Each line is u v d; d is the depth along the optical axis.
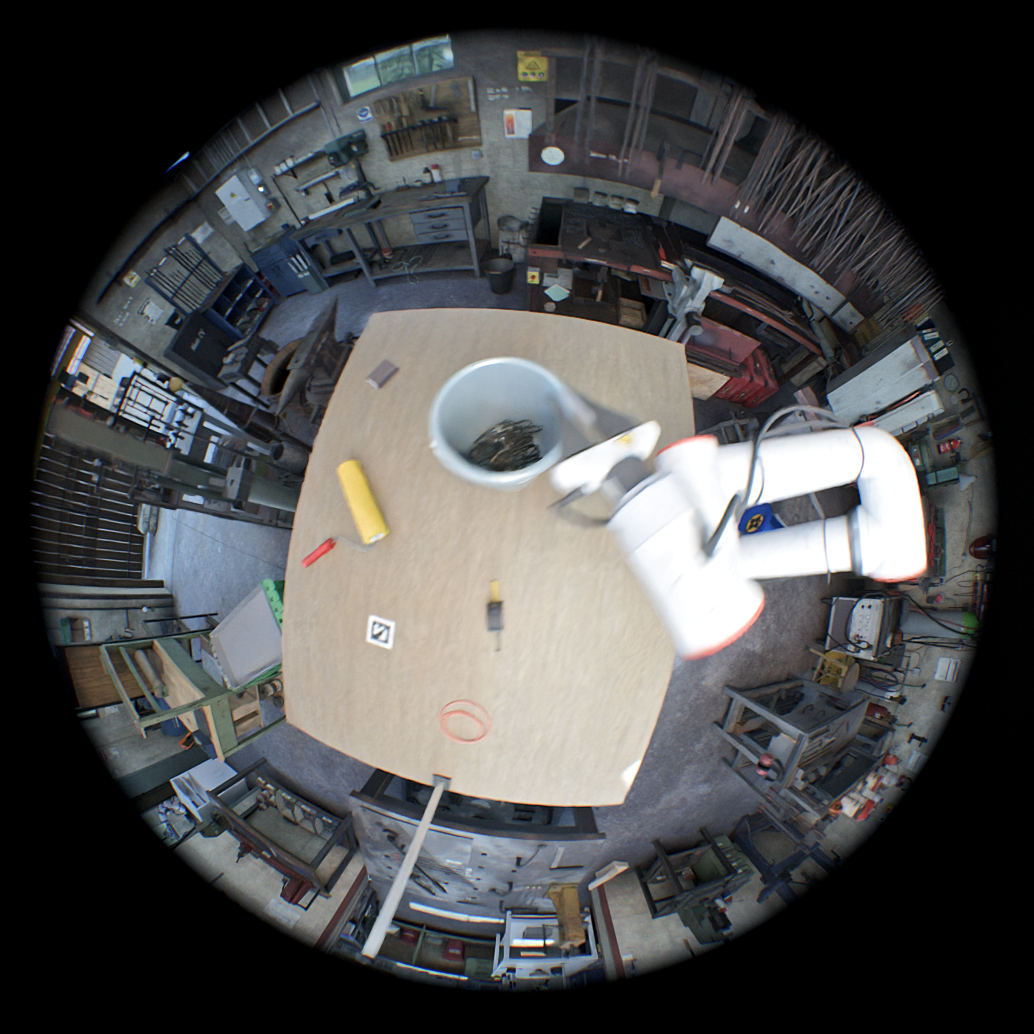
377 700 0.676
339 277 2.228
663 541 0.193
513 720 0.659
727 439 1.466
